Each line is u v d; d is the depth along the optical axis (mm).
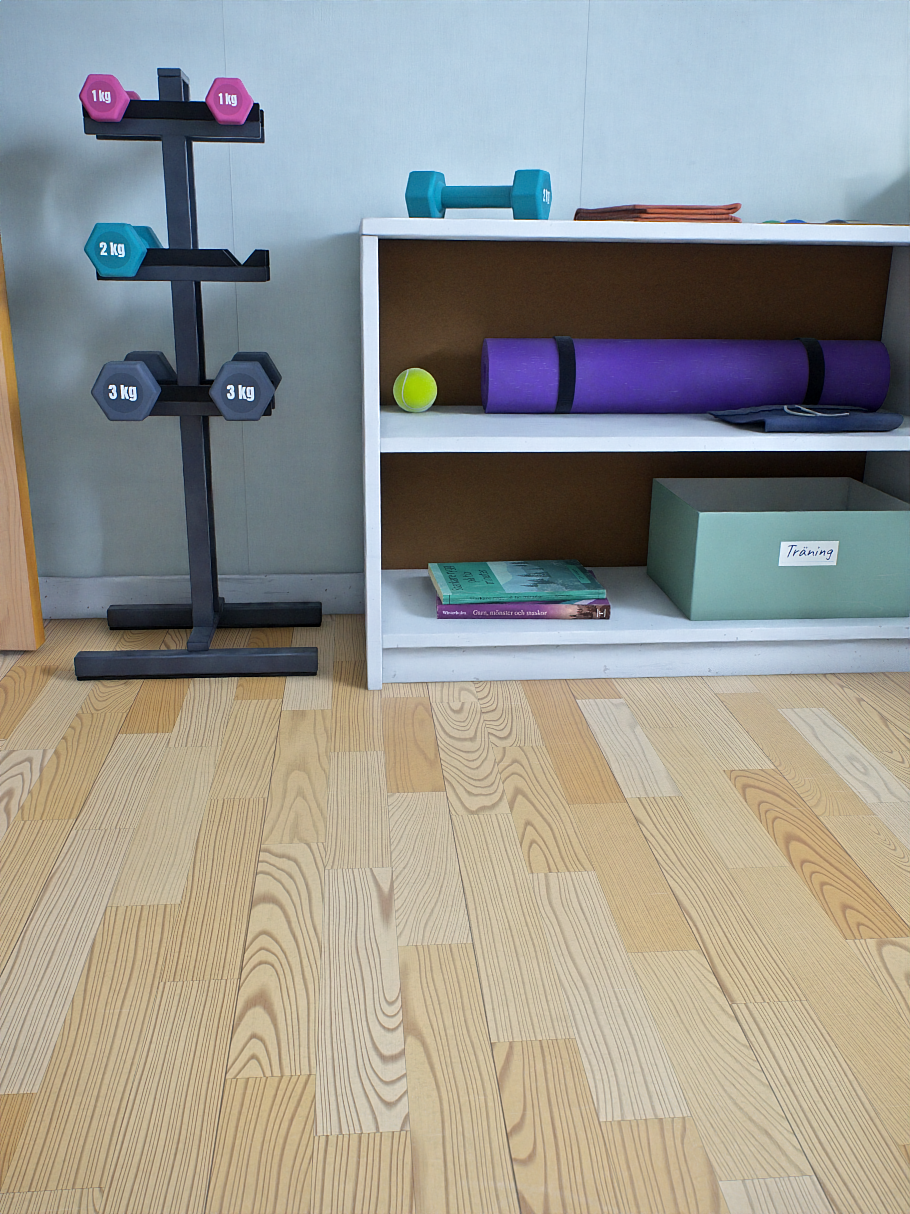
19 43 1564
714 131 1683
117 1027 862
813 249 1731
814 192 1724
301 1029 862
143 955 951
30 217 1635
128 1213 695
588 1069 824
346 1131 763
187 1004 889
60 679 1560
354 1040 851
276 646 1702
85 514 1778
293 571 1838
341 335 1727
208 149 1628
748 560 1568
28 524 1603
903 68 1679
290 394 1748
